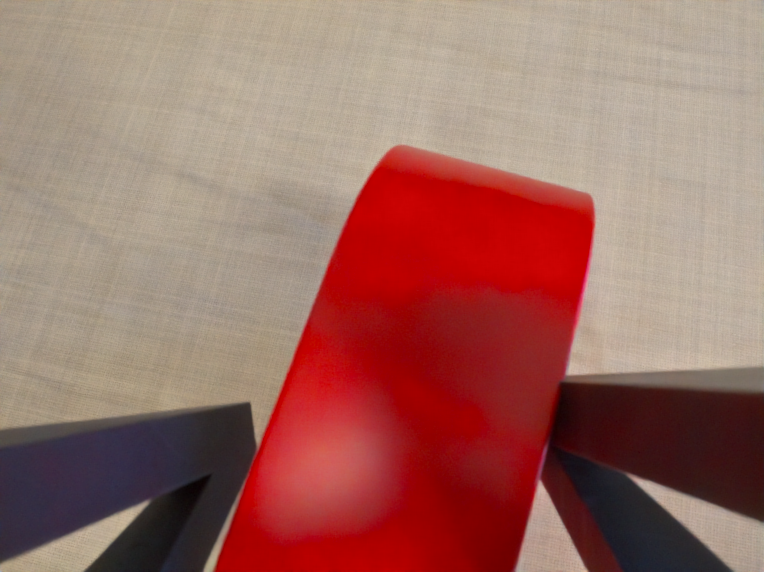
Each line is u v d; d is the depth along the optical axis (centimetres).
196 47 23.3
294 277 20.1
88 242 21.0
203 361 19.4
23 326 20.2
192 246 20.7
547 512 17.3
